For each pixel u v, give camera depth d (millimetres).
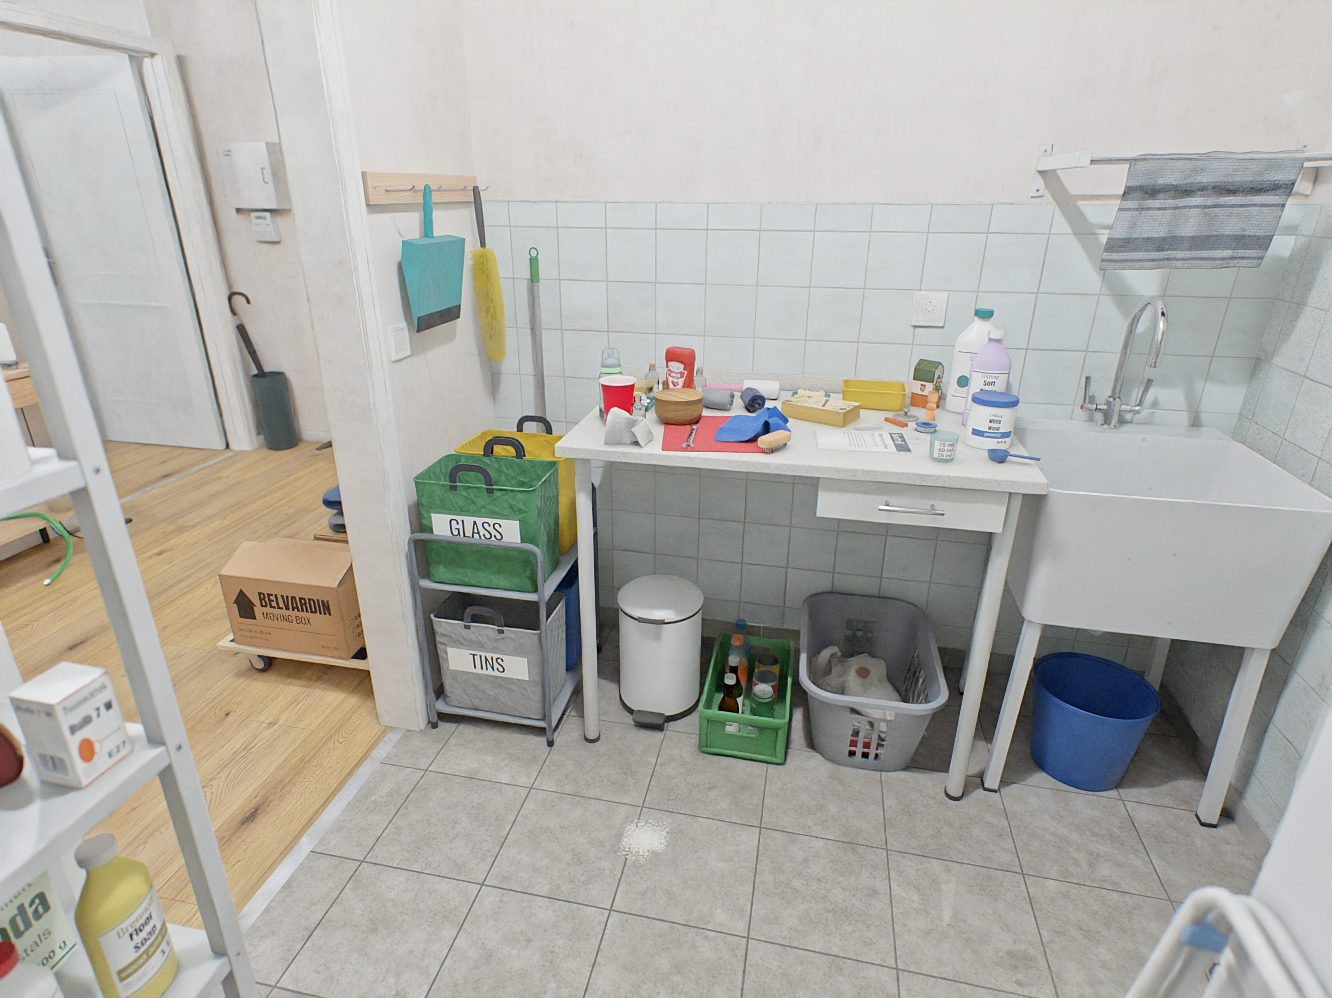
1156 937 1601
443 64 2006
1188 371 2018
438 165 2022
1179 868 1761
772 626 2577
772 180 2060
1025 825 1872
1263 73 1760
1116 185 1898
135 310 4229
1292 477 1702
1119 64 1808
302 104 1577
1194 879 1734
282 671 2447
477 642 2069
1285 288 1879
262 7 1522
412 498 2033
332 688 2365
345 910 1646
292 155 1622
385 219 1803
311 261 1704
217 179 4149
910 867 1753
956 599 2398
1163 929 1618
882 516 1676
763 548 2476
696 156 2079
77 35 3300
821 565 2455
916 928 1611
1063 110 1864
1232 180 1620
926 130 1940
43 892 997
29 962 987
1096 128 1864
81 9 3809
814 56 1933
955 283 2057
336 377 1802
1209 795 1847
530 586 1973
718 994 1478
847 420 1918
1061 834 1848
